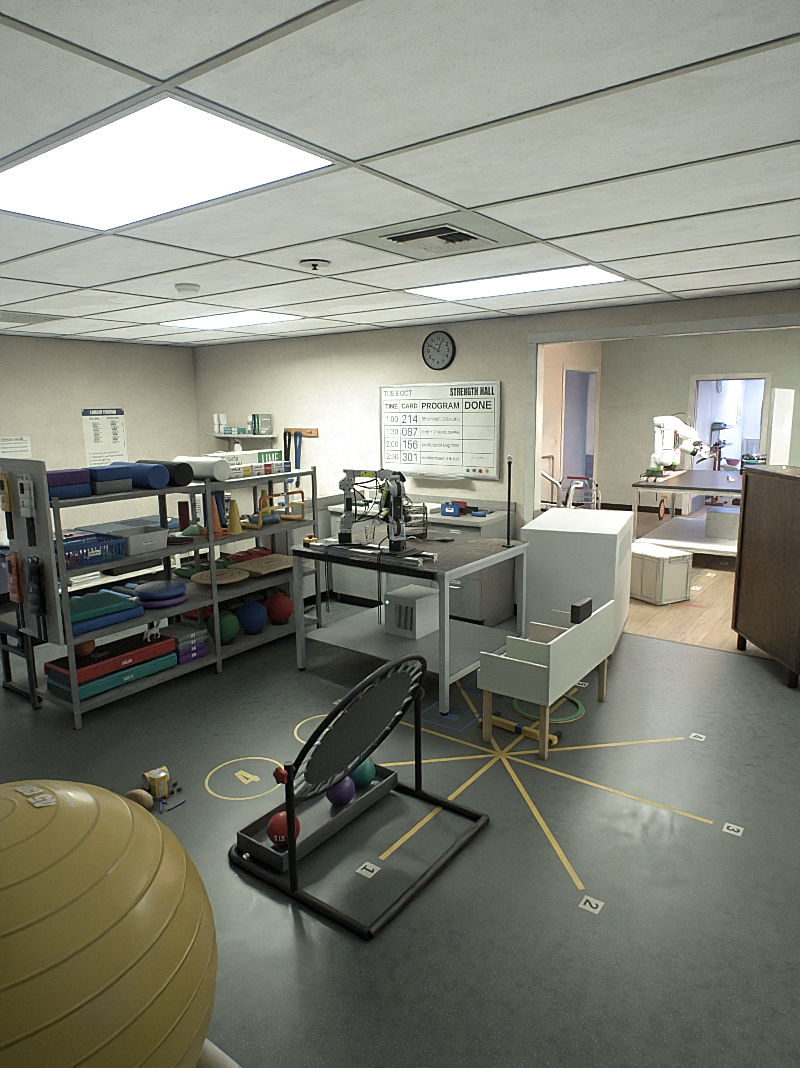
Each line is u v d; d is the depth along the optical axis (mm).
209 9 1157
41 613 3682
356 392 6434
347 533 4288
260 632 5048
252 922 2390
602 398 11071
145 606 4300
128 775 3358
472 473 5792
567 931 2327
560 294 4314
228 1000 2078
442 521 5357
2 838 700
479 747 3575
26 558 3815
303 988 2117
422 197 2235
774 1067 1844
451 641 4486
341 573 6114
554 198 2274
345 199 2242
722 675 4454
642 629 5369
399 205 2321
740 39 1283
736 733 3682
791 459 9620
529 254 3130
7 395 6210
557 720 3830
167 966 705
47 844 706
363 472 4254
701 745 3560
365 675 4547
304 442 6930
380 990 2105
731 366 9891
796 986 2096
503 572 5554
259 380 7179
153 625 5252
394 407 6169
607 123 1659
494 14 1185
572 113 1600
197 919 778
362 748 2931
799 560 4122
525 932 2326
